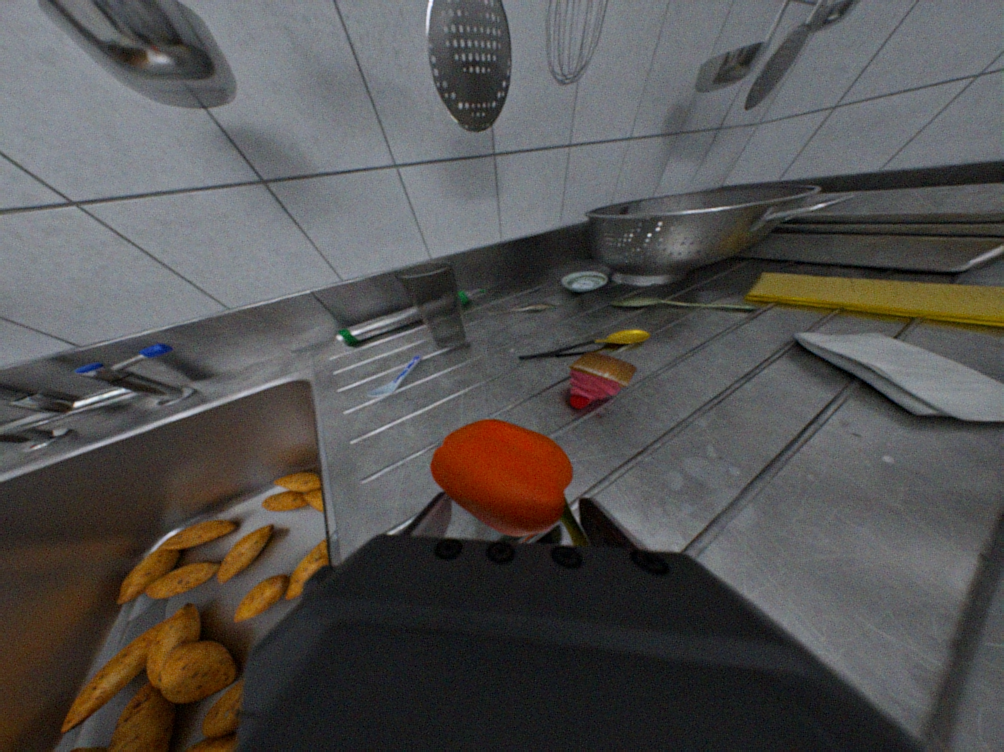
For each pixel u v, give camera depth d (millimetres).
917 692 96
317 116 276
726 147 661
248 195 293
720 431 199
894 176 553
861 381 215
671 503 162
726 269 470
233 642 348
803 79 573
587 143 459
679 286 437
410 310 448
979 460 157
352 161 317
